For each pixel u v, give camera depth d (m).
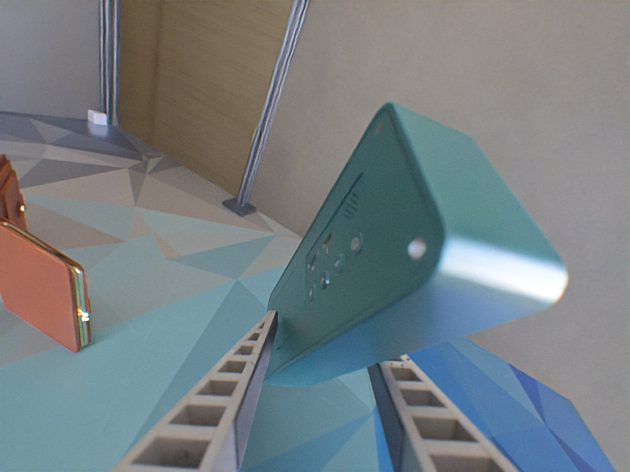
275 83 0.445
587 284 0.533
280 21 0.614
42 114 0.570
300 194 0.745
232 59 0.696
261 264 0.437
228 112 0.756
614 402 0.584
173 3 0.715
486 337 0.657
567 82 0.451
